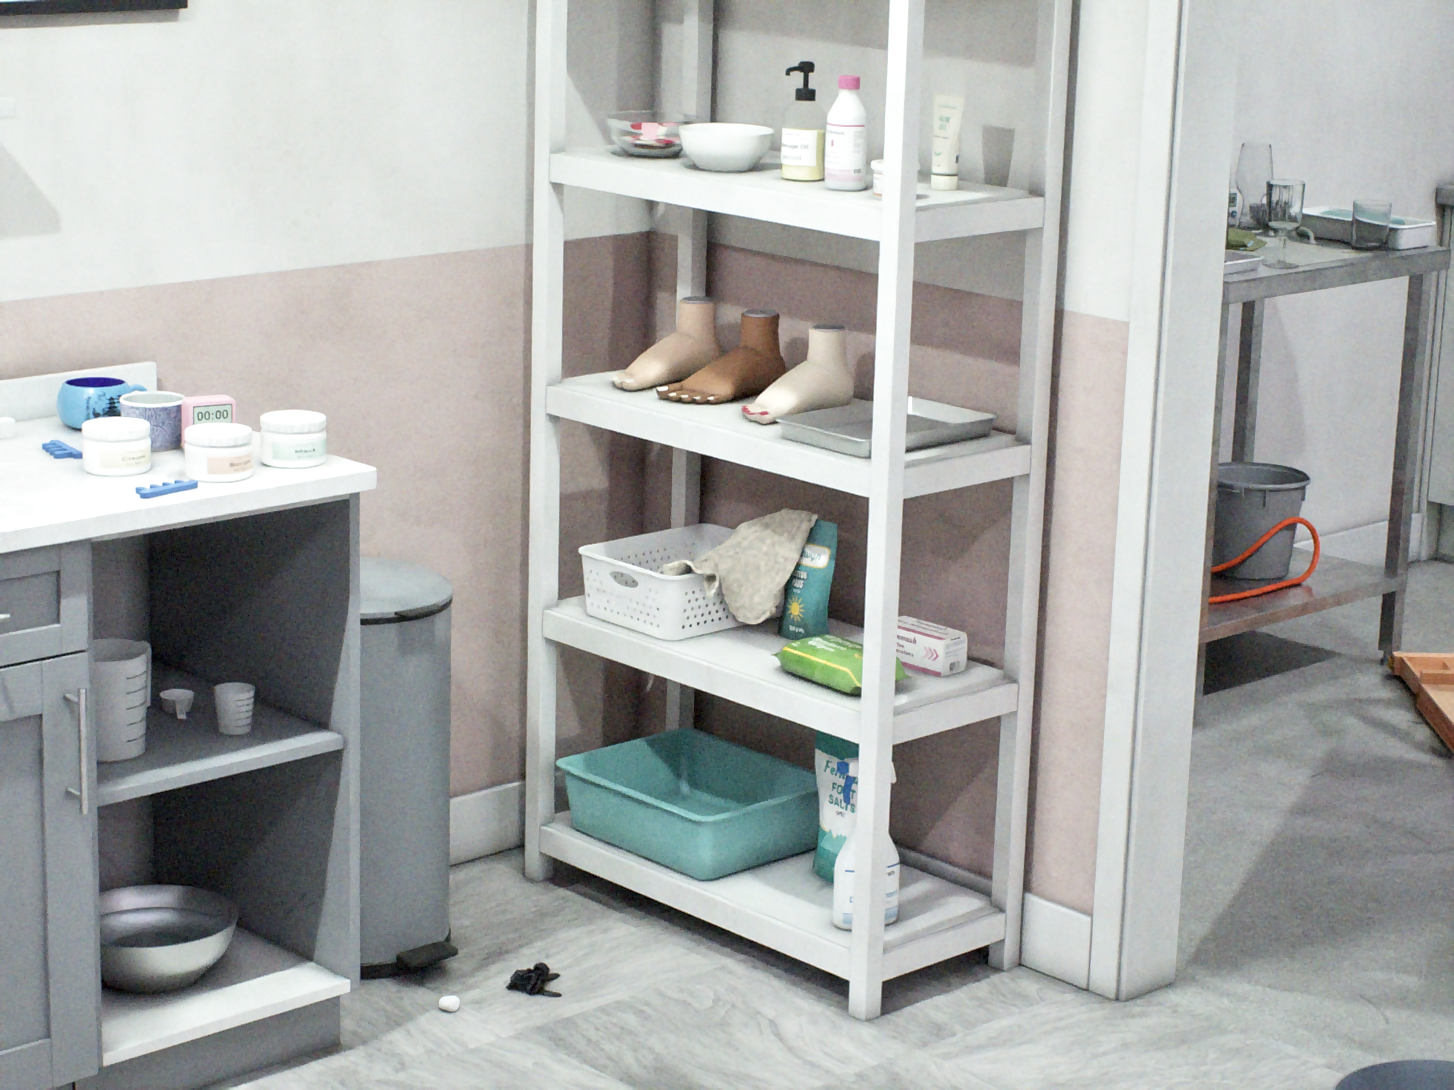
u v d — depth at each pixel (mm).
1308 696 6399
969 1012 4735
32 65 4445
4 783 3998
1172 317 4538
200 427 4205
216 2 4637
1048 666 4806
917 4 4329
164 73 4599
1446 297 7356
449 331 5068
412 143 4941
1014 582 4758
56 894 4077
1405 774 5920
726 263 5201
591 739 5472
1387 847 5516
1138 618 4646
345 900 4462
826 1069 4515
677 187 4718
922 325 4894
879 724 4575
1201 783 5832
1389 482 7398
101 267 4590
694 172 4748
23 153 4463
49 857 4058
